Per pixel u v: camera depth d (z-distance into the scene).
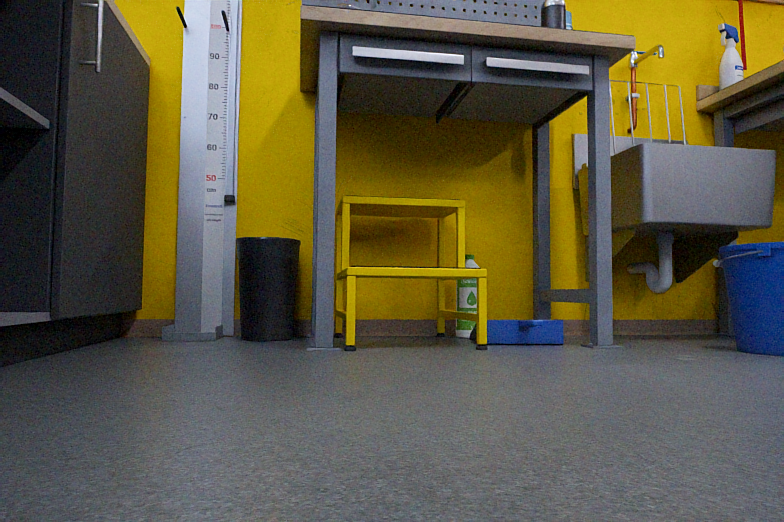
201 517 0.347
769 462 0.469
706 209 1.602
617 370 1.043
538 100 1.623
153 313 1.725
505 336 1.548
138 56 1.614
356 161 1.855
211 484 0.407
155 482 0.409
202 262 1.749
